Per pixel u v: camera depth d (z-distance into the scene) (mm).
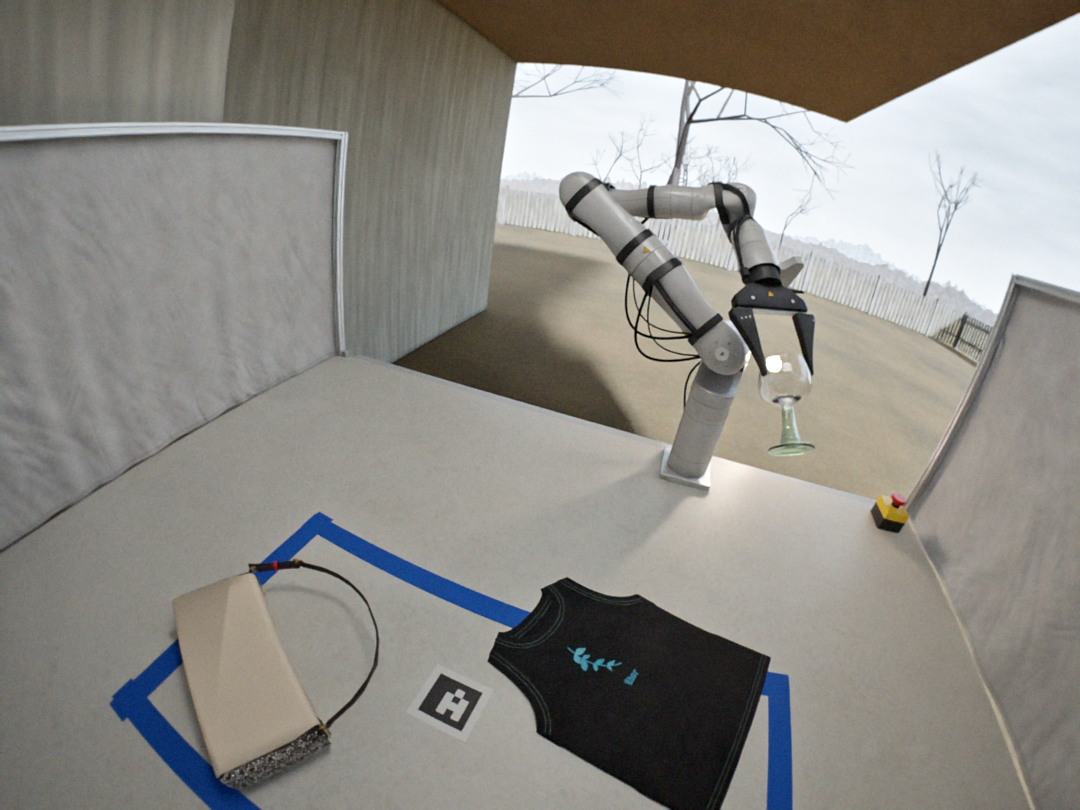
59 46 285
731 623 550
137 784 191
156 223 527
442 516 682
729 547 701
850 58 1561
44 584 311
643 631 528
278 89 1250
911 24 1013
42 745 164
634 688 446
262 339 878
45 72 285
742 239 672
